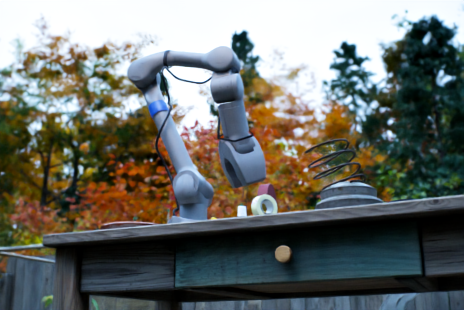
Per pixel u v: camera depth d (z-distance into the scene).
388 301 3.904
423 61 17.213
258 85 42.212
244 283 1.143
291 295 1.589
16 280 6.690
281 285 1.314
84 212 18.859
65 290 1.294
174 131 1.383
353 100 40.378
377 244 1.061
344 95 37.614
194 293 1.705
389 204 1.030
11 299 6.644
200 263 1.192
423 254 1.033
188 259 1.205
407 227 1.048
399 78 18.445
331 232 1.102
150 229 1.211
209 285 1.171
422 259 1.055
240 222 1.134
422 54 18.612
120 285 1.262
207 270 1.181
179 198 1.284
